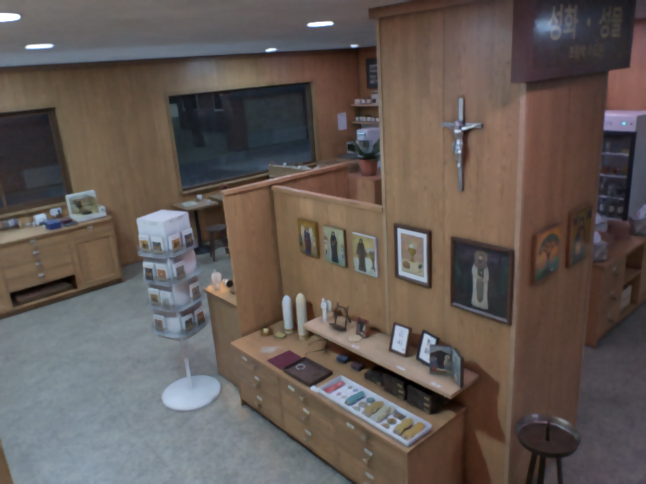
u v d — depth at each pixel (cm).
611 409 380.6
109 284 686.5
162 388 449.7
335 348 382.9
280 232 408.4
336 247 358.1
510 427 287.3
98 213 664.6
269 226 409.0
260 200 399.0
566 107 262.0
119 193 733.0
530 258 266.7
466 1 241.7
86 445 385.4
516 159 246.0
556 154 264.3
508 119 244.0
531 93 238.2
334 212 354.0
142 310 605.5
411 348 326.3
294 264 404.9
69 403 438.1
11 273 605.3
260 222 402.8
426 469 294.4
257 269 409.2
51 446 387.0
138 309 608.9
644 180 647.5
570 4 231.3
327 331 355.3
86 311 614.1
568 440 262.9
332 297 379.2
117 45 416.0
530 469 267.6
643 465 327.6
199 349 509.4
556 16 225.5
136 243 762.4
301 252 390.2
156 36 359.4
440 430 293.4
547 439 263.3
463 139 264.4
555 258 280.3
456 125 260.1
